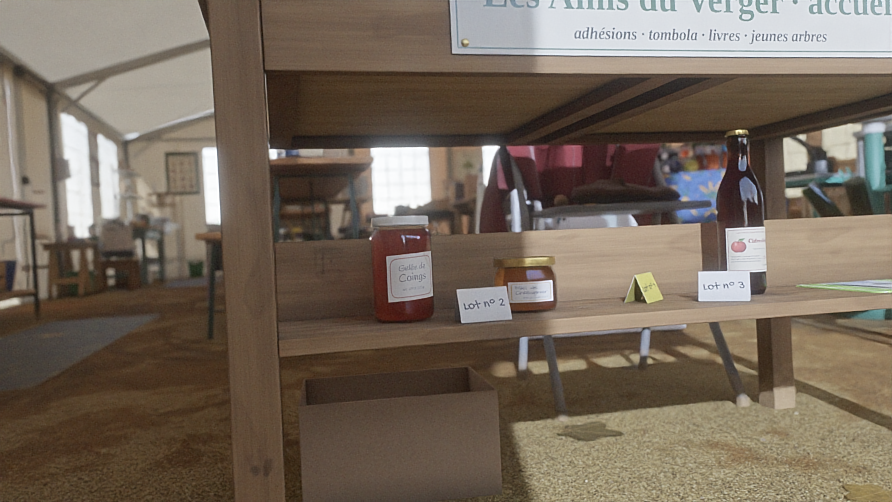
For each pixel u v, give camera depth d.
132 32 7.197
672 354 2.249
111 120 10.270
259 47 0.725
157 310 5.009
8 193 6.503
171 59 8.101
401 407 1.065
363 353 2.564
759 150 1.533
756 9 0.863
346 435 1.052
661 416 1.507
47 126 7.731
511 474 1.181
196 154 11.929
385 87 0.929
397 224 0.826
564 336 2.754
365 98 0.993
